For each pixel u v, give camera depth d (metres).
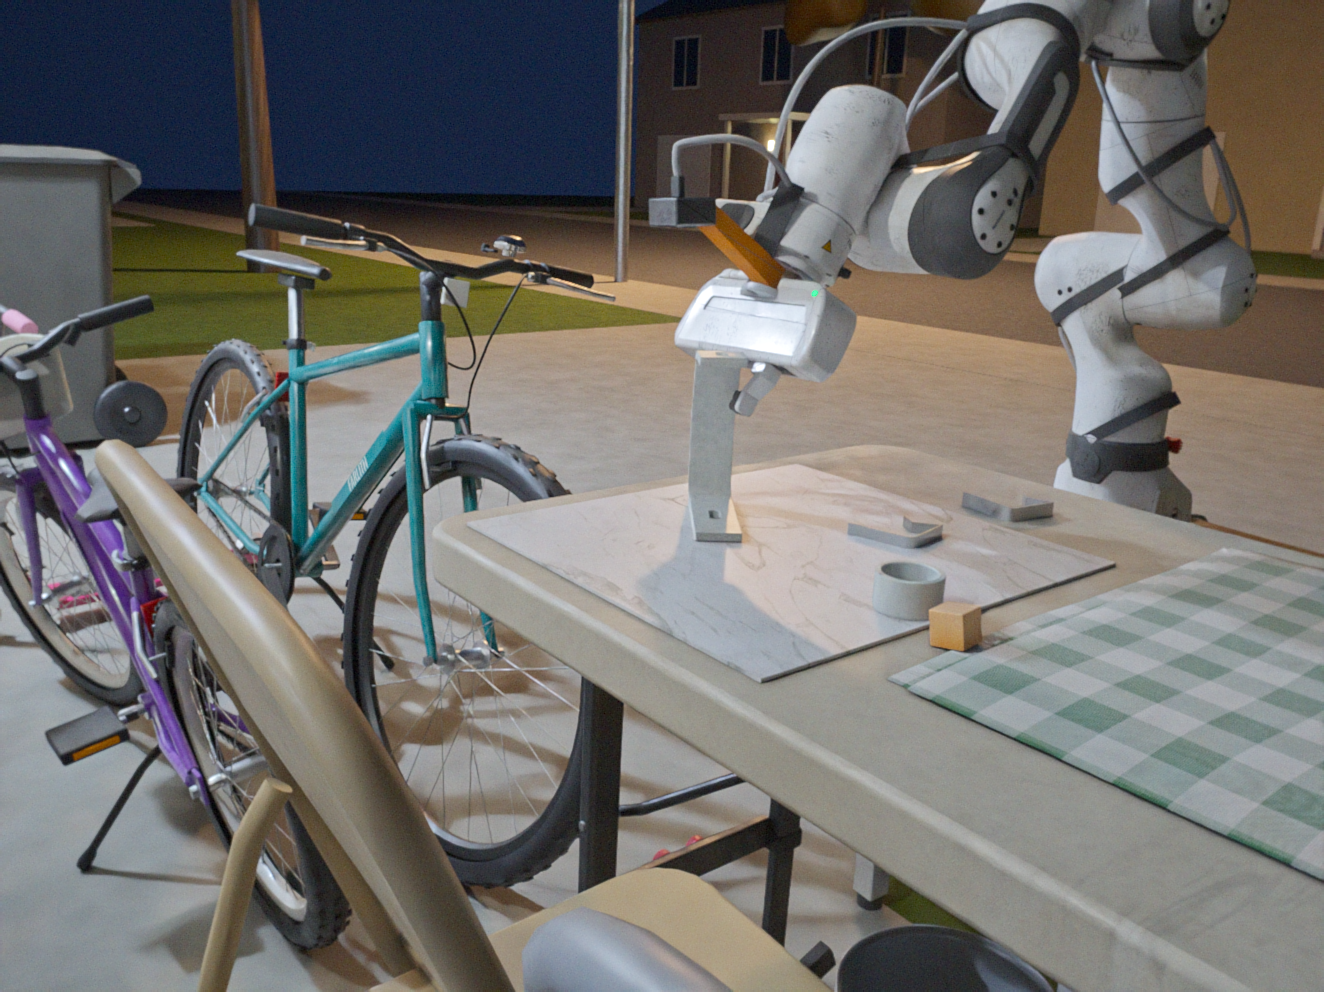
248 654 0.396
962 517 1.032
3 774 1.937
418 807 0.381
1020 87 1.018
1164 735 0.629
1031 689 0.680
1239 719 0.653
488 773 1.993
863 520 1.013
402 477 1.766
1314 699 0.682
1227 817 0.551
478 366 1.735
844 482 1.138
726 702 0.667
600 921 0.255
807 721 0.642
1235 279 1.274
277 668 0.383
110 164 3.845
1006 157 0.983
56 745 1.541
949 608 0.746
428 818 1.741
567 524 0.973
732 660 0.711
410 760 2.027
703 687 0.684
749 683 0.687
